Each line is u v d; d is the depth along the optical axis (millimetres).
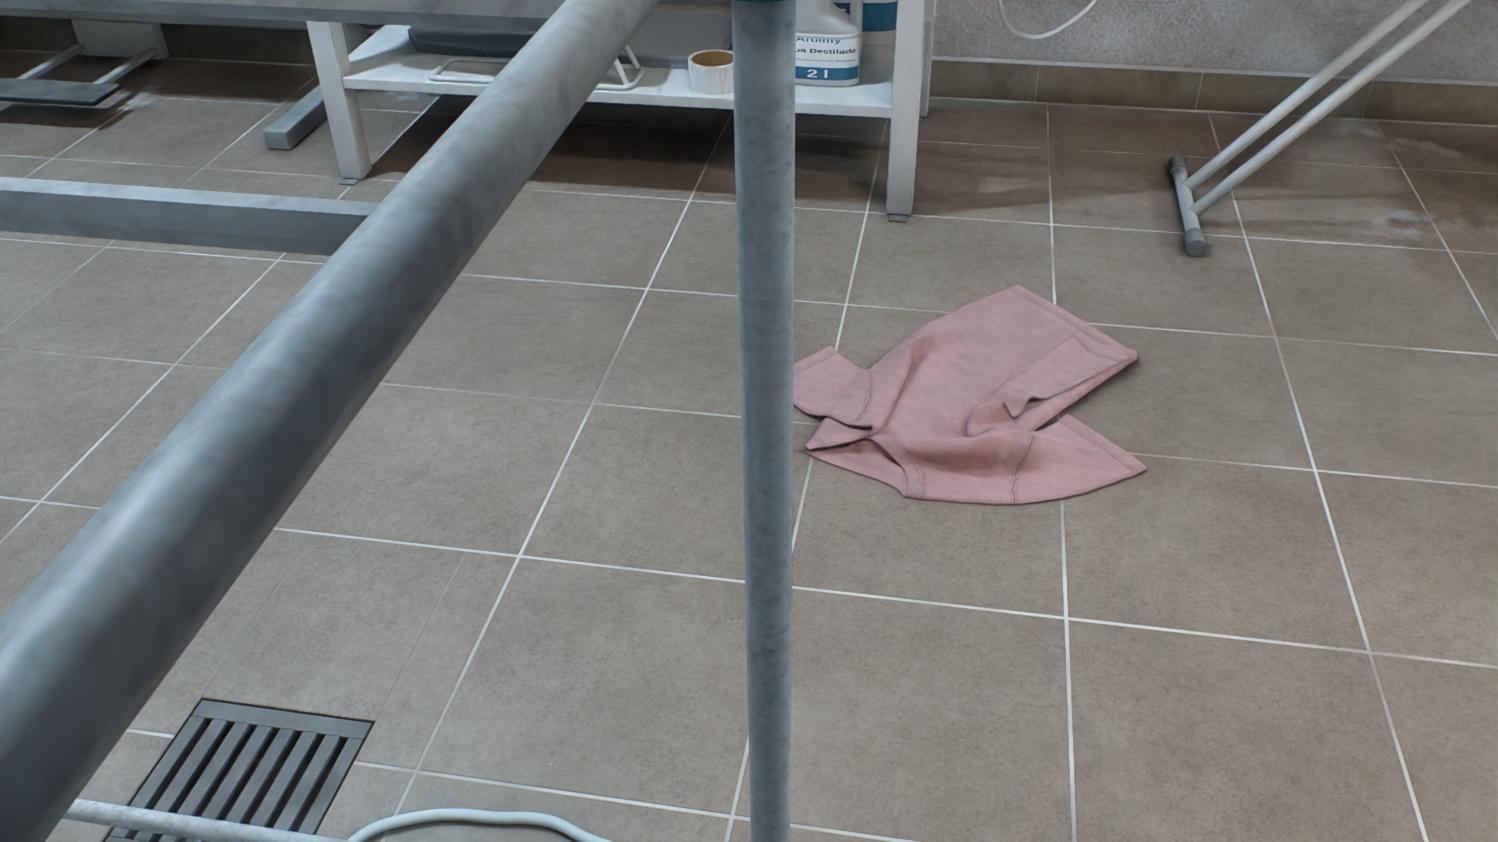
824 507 1573
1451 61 2430
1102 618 1409
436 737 1288
